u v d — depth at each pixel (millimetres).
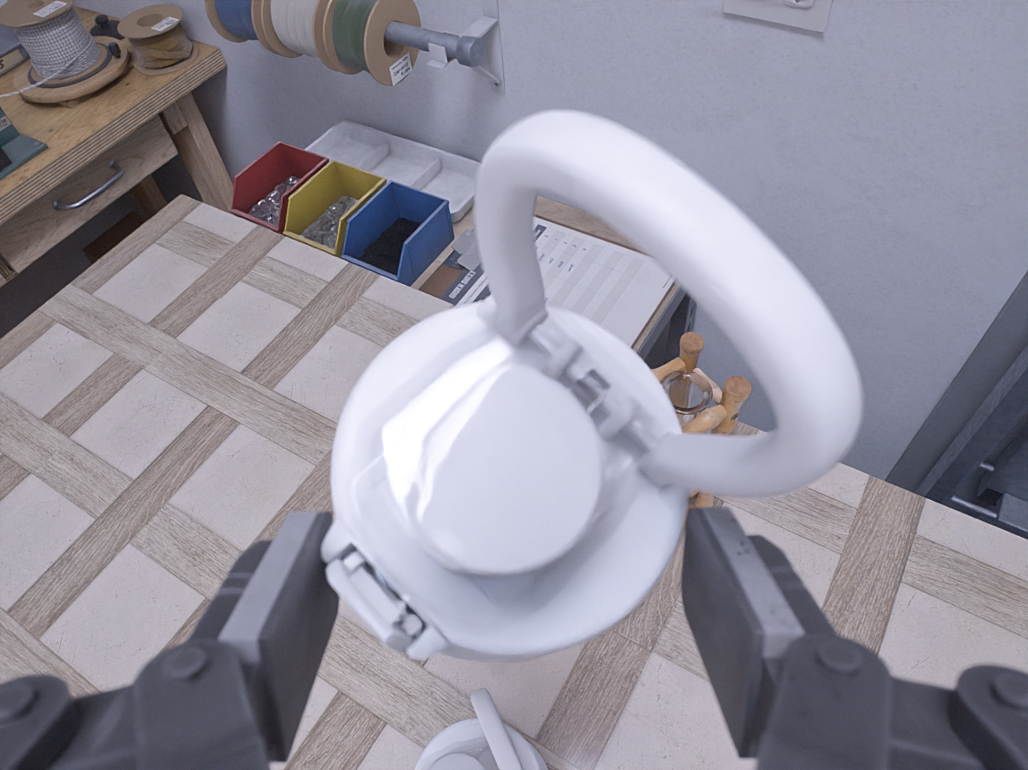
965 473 927
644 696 589
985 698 82
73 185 1299
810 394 75
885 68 772
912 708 88
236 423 790
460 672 612
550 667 609
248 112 1489
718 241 73
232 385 822
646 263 1049
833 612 617
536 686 601
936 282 921
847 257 967
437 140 1240
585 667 607
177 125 1434
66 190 1291
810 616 105
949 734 84
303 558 114
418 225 1125
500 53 1030
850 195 900
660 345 1312
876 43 759
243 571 117
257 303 898
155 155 1416
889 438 1166
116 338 882
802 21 778
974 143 777
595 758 565
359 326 861
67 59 1275
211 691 85
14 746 78
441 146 1246
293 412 792
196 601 670
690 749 563
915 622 606
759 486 97
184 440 781
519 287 119
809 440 80
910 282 942
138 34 1278
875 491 681
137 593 679
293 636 107
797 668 88
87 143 1232
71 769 81
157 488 747
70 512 738
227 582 115
